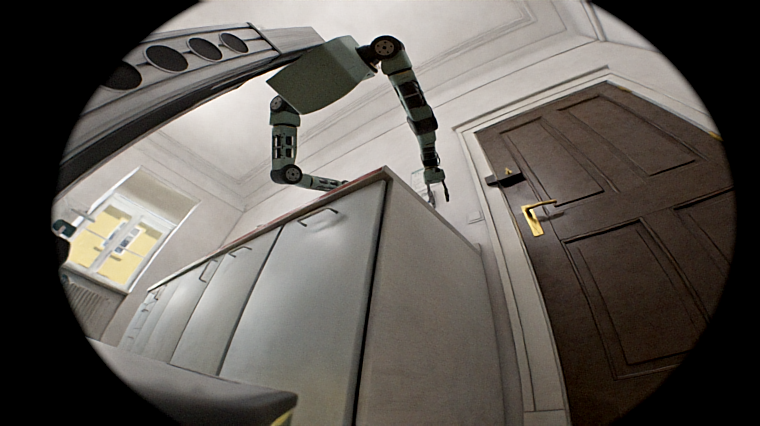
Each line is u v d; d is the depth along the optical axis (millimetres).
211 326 692
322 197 810
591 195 973
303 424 304
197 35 299
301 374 380
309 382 360
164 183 3372
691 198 692
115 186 2800
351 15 1978
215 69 312
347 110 2880
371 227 571
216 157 3502
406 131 2603
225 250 1114
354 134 3146
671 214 713
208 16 1872
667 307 565
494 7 1832
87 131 159
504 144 1537
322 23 2042
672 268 627
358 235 577
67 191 221
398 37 2160
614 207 868
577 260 843
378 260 511
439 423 387
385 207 634
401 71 767
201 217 3659
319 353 395
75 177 212
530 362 677
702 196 672
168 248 3074
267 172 3737
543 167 1226
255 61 397
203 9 1797
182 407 52
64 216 2099
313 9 1917
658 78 1108
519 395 633
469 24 2002
